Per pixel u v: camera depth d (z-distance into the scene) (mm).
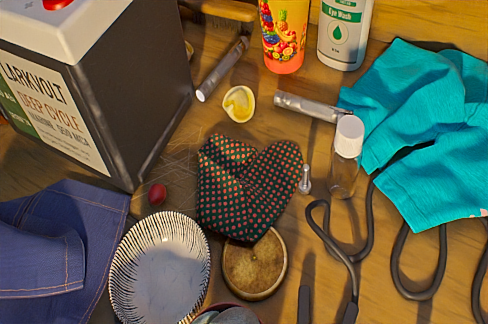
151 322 356
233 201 414
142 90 416
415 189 390
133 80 398
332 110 467
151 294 376
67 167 494
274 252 387
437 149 414
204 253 371
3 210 436
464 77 490
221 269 390
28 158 512
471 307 335
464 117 435
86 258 410
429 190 387
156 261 393
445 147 417
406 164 417
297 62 534
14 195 479
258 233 398
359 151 370
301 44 517
